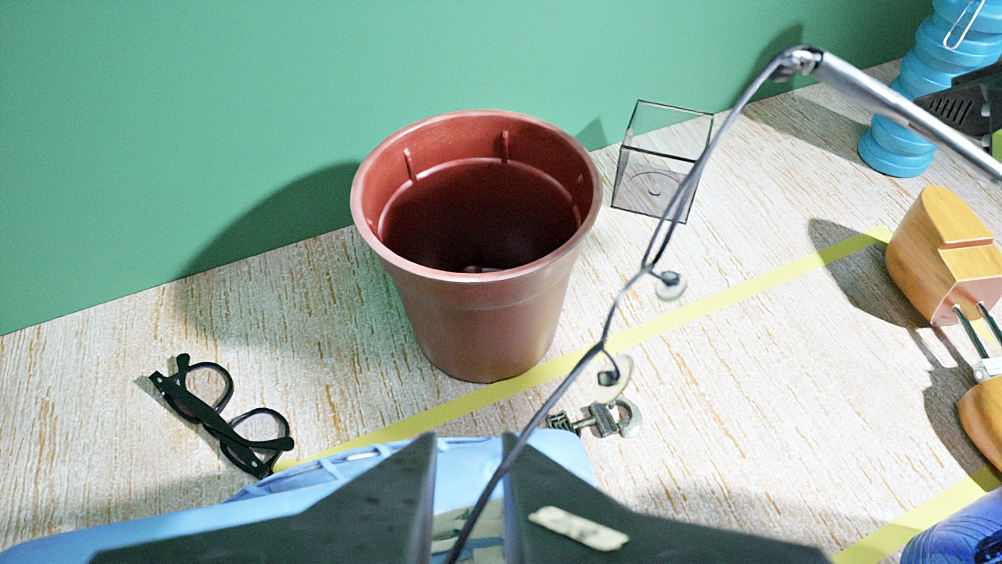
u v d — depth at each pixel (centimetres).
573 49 54.9
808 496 41.4
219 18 40.7
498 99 55.5
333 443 44.7
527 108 57.7
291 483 31.9
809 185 61.7
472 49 50.6
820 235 57.2
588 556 7.1
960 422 44.6
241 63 43.5
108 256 50.3
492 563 38.6
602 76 58.7
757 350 49.1
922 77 54.6
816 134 67.1
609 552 7.1
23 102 39.1
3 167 41.5
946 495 41.1
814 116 69.2
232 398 47.2
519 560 7.6
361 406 46.6
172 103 43.5
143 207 48.4
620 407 46.1
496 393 47.1
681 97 65.4
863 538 39.5
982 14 48.5
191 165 47.6
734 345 49.5
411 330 51.1
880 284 53.3
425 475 9.7
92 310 53.0
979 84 26.8
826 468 42.6
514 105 56.8
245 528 7.6
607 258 55.8
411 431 45.2
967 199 60.1
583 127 62.6
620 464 43.2
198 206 50.5
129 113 42.7
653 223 58.6
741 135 67.1
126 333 51.3
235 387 47.8
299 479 32.0
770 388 46.9
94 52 38.9
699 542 7.4
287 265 56.0
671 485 42.2
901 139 59.1
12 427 45.7
